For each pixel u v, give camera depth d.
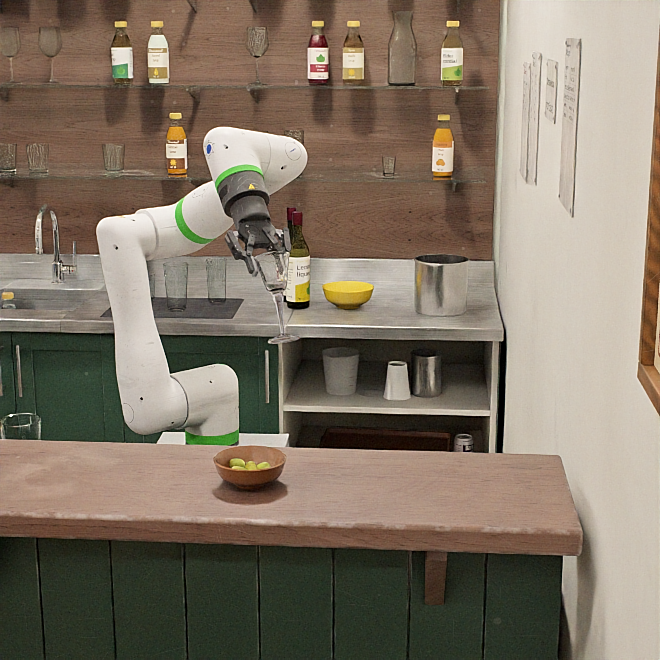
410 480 1.828
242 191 2.467
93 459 1.916
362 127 4.136
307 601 1.930
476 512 1.707
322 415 4.405
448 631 1.922
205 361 3.786
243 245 4.272
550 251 2.433
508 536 1.655
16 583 1.964
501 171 4.159
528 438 2.866
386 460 1.912
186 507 1.725
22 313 3.839
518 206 3.343
